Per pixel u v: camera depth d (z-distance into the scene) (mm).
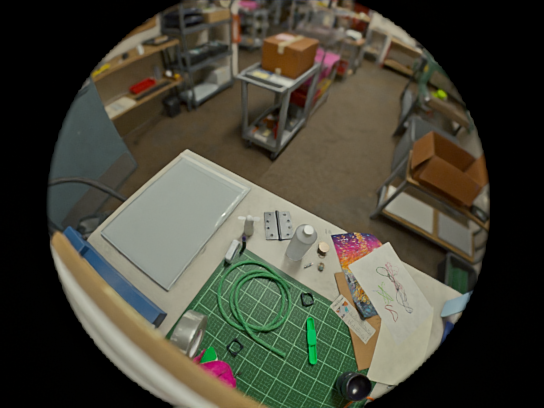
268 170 2083
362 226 1805
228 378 447
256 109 2701
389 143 2583
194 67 2146
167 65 2187
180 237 648
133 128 2246
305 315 562
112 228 638
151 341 183
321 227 734
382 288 617
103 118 1383
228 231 691
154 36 1821
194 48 2254
